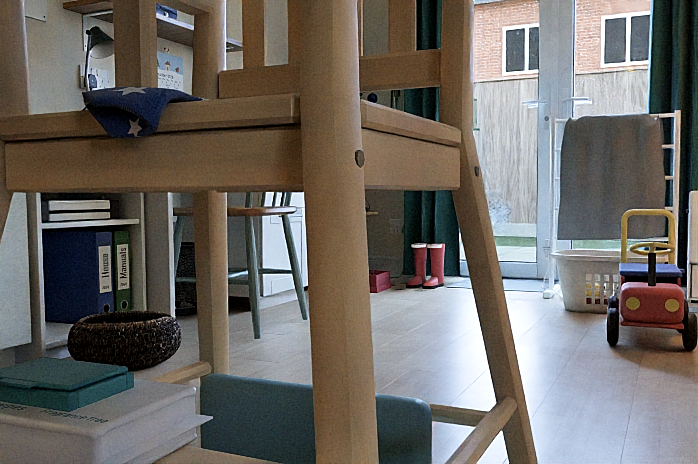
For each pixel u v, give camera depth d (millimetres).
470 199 732
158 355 1935
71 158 564
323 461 409
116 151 543
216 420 829
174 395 461
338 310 421
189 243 3006
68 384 431
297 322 2648
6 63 599
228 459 448
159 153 524
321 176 438
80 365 480
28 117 572
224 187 502
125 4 521
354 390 415
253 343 2277
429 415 729
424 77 751
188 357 2085
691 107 3317
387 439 733
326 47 446
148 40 519
